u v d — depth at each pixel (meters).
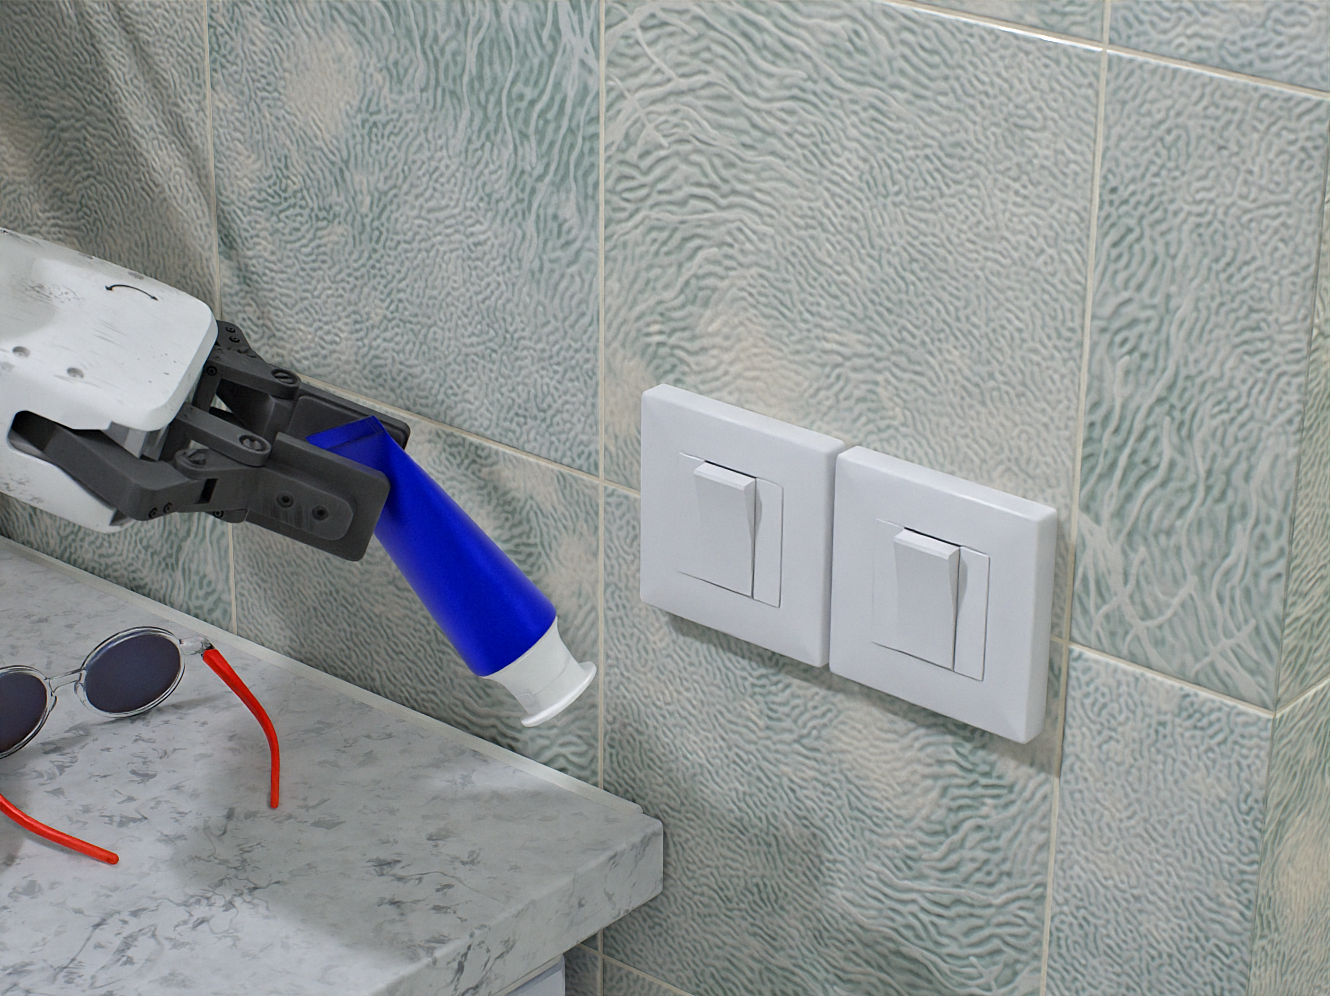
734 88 1.099
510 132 1.175
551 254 1.180
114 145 1.324
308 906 1.171
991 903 1.138
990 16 1.022
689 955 1.249
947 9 1.032
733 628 1.163
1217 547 1.028
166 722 1.300
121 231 1.338
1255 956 1.073
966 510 1.076
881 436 1.105
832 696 1.157
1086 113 1.009
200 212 1.301
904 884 1.163
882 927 1.177
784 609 1.144
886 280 1.082
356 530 1.046
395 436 1.073
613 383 1.180
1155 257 1.009
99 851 1.195
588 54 1.138
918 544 1.086
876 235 1.079
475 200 1.197
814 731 1.169
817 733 1.168
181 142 1.296
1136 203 1.008
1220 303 0.999
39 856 1.201
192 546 1.373
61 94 1.336
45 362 1.008
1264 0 0.956
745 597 1.155
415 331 1.240
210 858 1.202
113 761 1.269
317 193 1.252
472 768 1.267
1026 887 1.125
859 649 1.127
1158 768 1.071
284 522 1.039
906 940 1.171
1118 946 1.106
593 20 1.132
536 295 1.192
